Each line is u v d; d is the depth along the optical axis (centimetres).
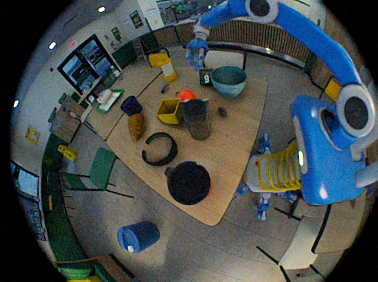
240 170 34.7
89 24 98.3
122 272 53.5
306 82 134.1
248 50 199.8
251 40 168.6
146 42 280.9
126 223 98.7
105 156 89.4
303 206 69.4
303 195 15.8
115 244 85.1
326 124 15.2
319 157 13.8
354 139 6.3
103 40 194.1
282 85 139.7
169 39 252.9
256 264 55.8
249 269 54.6
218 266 64.2
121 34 236.8
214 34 196.3
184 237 85.2
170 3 237.0
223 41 205.6
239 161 36.1
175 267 68.8
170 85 62.5
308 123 17.5
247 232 76.3
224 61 75.4
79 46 128.8
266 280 38.6
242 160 36.0
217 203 31.8
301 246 28.1
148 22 199.4
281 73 153.4
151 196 109.7
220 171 36.0
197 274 62.0
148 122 52.5
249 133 39.5
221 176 35.3
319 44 6.0
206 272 62.2
